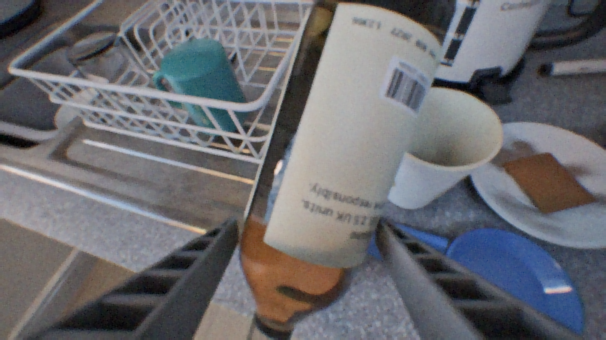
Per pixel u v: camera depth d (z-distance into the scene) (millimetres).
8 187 371
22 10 642
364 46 98
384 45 97
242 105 223
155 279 84
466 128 227
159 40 501
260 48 452
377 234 136
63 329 63
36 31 640
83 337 58
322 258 111
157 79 319
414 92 106
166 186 341
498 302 69
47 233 320
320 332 229
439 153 265
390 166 113
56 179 362
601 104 323
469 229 261
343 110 101
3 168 389
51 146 403
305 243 109
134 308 71
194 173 348
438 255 95
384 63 98
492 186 269
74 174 365
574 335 58
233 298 253
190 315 83
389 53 98
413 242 107
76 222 324
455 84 334
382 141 106
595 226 235
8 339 987
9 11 621
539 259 225
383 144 106
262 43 498
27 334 1038
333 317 234
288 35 502
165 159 364
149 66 461
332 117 103
